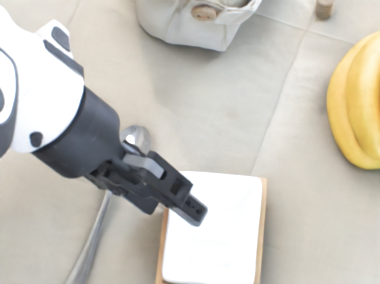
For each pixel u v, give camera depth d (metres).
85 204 1.108
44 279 1.074
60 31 0.961
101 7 1.212
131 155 0.940
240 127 1.140
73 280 1.068
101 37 1.195
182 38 1.151
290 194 1.105
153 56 1.182
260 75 1.167
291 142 1.131
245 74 1.168
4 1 1.220
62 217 1.102
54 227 1.098
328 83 1.160
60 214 1.104
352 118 1.082
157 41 1.190
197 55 1.181
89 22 1.204
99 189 1.115
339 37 1.184
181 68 1.174
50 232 1.095
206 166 1.122
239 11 1.110
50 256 1.084
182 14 1.115
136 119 1.149
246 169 1.119
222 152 1.128
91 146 0.919
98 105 0.928
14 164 1.130
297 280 1.065
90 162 0.926
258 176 1.115
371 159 1.097
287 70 1.169
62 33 0.962
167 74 1.172
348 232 1.085
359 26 1.190
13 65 0.827
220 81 1.166
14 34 0.868
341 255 1.074
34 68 0.871
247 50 1.181
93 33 1.197
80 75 0.917
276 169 1.118
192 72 1.172
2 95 0.802
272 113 1.146
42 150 0.916
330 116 1.113
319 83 1.160
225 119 1.145
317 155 1.123
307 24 1.193
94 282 1.071
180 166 1.123
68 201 1.110
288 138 1.133
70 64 0.908
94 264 1.079
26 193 1.115
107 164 0.946
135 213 1.101
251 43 1.185
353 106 1.081
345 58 1.139
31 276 1.076
